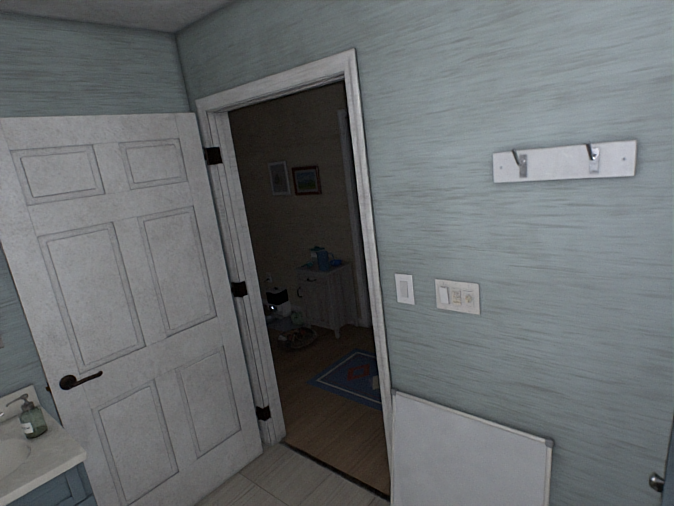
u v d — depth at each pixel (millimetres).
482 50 1232
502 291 1394
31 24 1716
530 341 1379
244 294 2418
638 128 1047
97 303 1838
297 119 4089
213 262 2245
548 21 1108
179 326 2138
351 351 3769
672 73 979
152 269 2013
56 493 1436
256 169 4689
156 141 1980
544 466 1428
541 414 1423
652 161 1047
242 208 2369
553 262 1265
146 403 2035
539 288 1313
